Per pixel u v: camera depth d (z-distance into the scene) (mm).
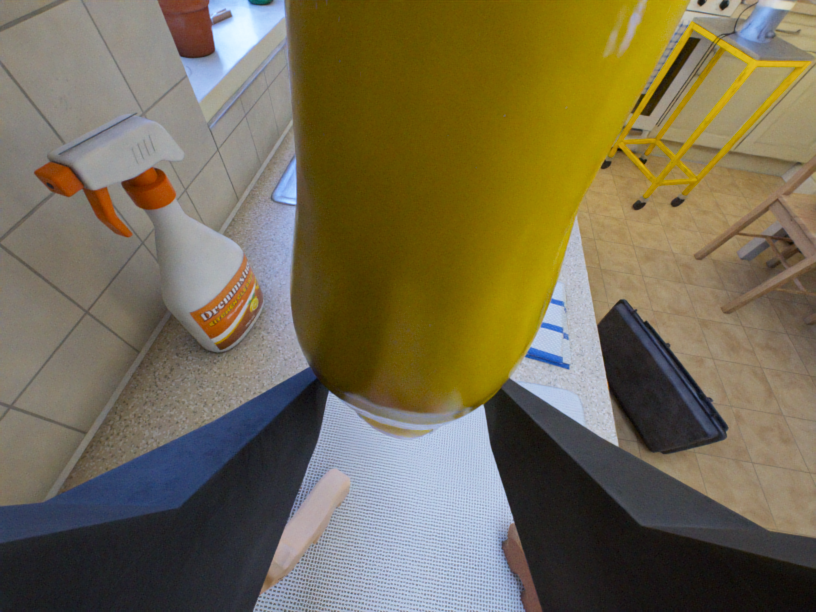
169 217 304
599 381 470
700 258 1949
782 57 1483
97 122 327
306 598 319
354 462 387
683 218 2155
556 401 448
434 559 344
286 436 70
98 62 318
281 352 453
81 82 307
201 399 411
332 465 384
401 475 385
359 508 364
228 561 54
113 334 387
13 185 270
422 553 347
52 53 281
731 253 2014
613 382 1355
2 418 291
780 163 2447
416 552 347
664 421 1143
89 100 316
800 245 1488
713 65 1899
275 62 633
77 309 340
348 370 50
